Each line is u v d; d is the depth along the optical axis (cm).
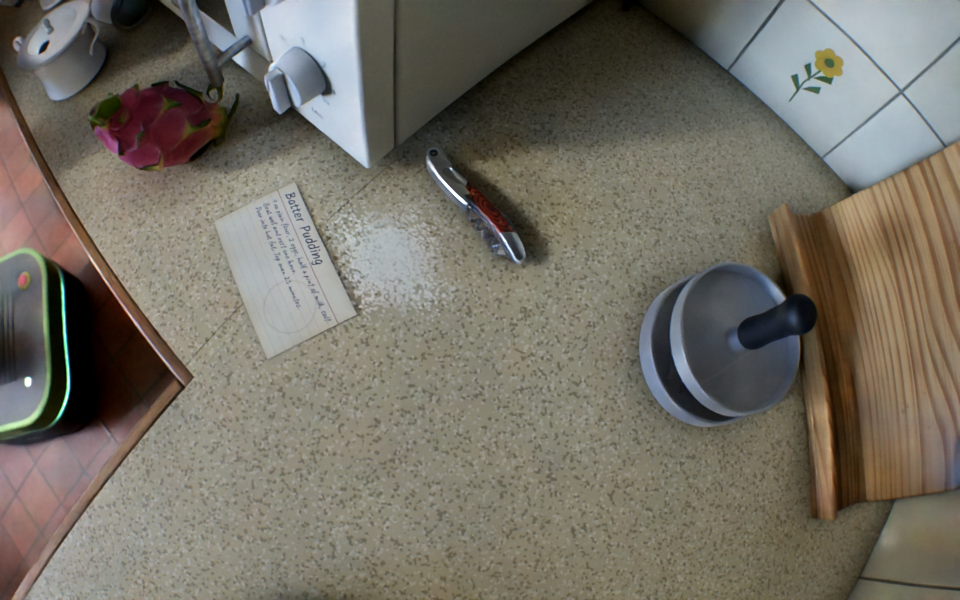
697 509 36.1
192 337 34.8
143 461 31.5
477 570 32.9
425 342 37.2
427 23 28.9
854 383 39.1
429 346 37.2
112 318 118.5
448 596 32.1
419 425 35.5
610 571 33.9
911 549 31.1
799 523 36.6
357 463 34.1
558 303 39.4
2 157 125.4
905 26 29.3
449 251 39.5
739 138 47.5
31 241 119.7
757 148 47.5
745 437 38.3
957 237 29.2
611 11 50.5
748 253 43.4
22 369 86.7
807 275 40.0
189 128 34.2
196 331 35.0
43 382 87.2
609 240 41.6
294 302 36.6
